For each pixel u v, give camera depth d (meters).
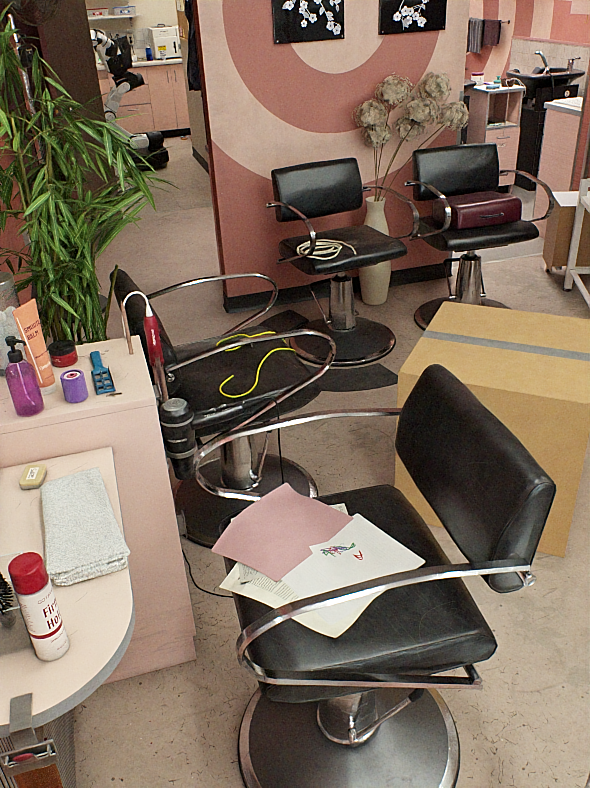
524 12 6.712
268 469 2.770
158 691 2.029
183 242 5.457
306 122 3.861
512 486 1.281
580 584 2.295
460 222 3.542
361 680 1.309
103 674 1.139
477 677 1.408
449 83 3.811
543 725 1.881
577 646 2.090
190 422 1.759
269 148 3.872
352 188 3.705
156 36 8.534
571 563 2.377
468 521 1.375
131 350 1.828
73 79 5.001
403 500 1.743
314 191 3.631
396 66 3.855
